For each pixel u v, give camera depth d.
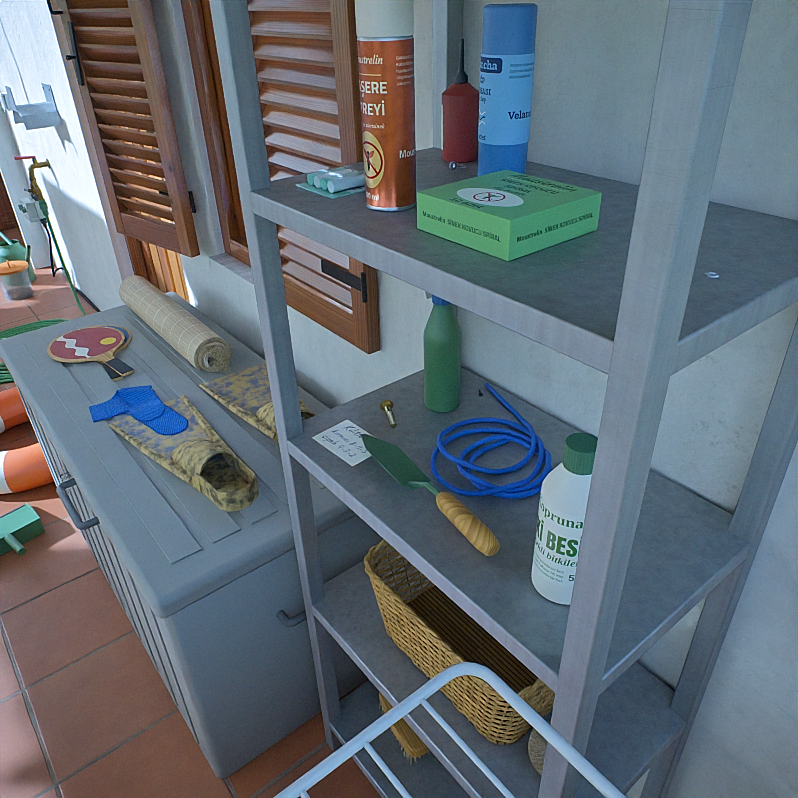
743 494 0.793
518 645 0.700
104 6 1.713
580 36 0.796
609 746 0.986
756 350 0.764
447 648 0.946
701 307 0.500
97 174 2.736
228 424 1.553
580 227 0.636
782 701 0.913
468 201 0.621
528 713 0.601
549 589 0.733
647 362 0.440
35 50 2.751
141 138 1.850
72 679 1.674
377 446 0.985
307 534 1.139
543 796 0.776
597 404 0.988
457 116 0.876
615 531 0.522
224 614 1.237
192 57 1.682
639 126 0.778
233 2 0.714
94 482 1.391
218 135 1.763
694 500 0.878
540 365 1.054
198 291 2.215
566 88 0.837
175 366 1.797
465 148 0.898
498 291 0.536
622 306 0.440
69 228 3.463
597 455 0.507
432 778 1.325
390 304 1.331
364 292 1.310
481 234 0.604
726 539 0.817
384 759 1.360
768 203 0.696
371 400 1.110
